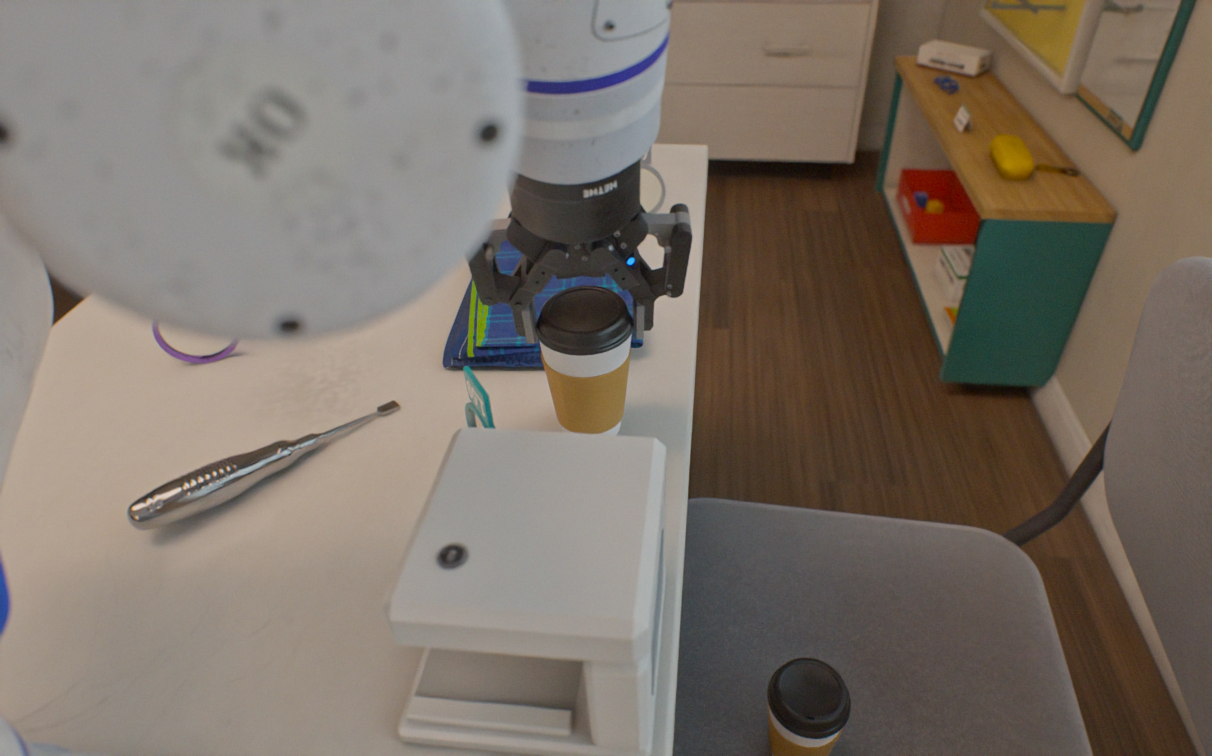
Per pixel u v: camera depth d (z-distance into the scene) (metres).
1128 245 1.390
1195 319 0.575
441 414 0.592
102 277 0.135
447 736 0.381
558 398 0.531
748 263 2.247
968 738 0.676
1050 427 1.649
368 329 0.685
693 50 2.396
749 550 0.848
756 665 0.736
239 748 0.388
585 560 0.335
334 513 0.513
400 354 0.654
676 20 2.346
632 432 0.573
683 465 0.545
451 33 0.136
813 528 0.878
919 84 2.028
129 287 0.138
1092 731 1.137
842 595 0.797
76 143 0.122
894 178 2.443
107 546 0.493
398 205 0.149
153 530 0.503
